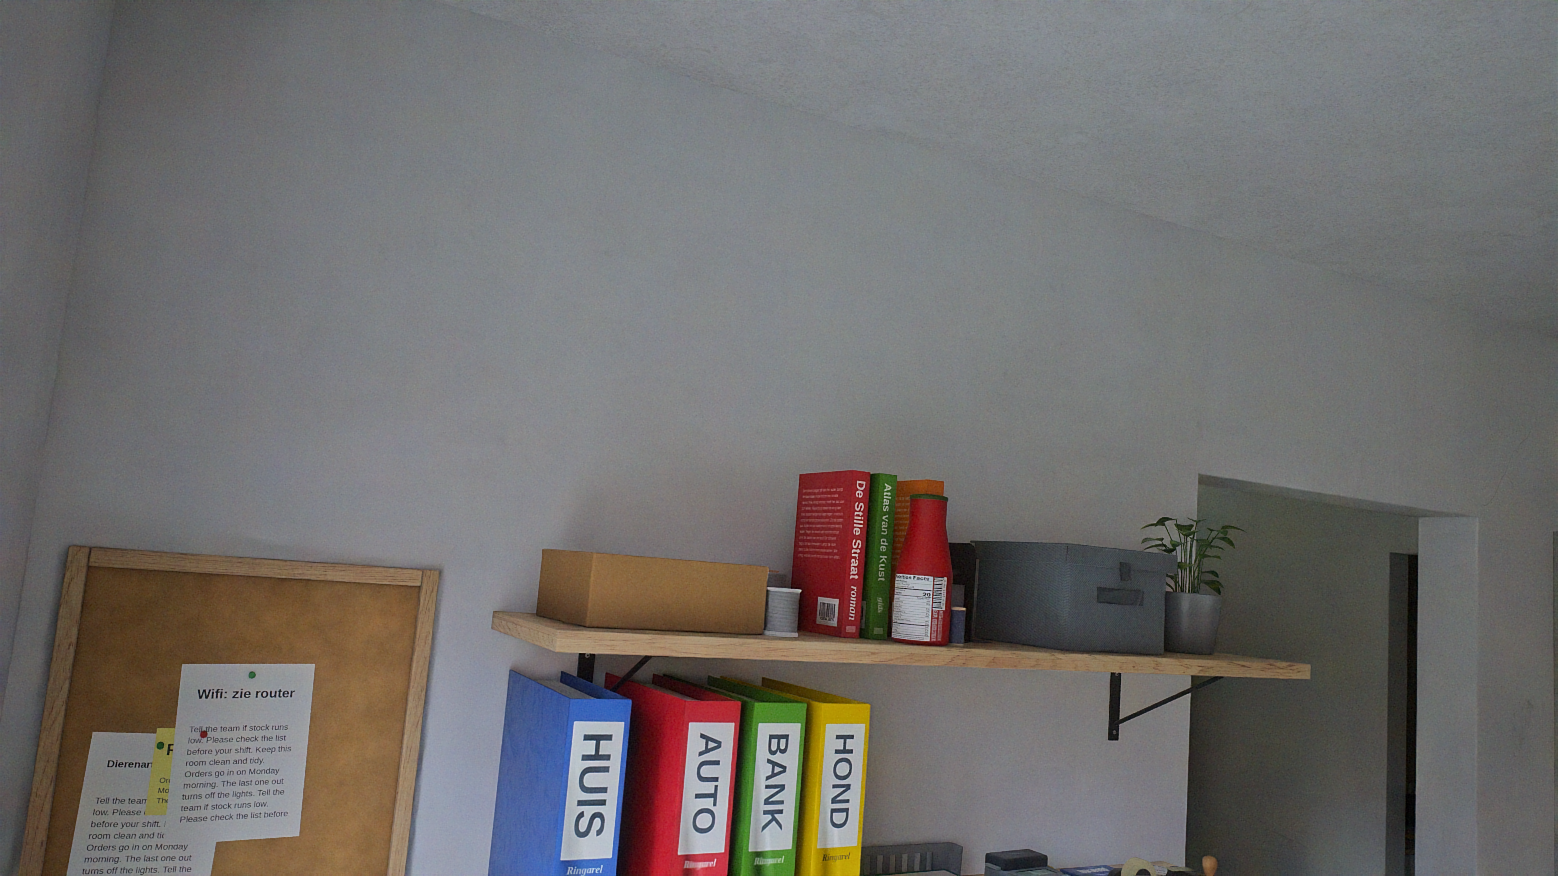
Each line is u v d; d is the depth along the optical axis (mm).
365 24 1484
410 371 1481
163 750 1304
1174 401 2158
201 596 1334
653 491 1633
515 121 1572
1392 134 1711
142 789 1291
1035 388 1994
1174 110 1688
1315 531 4592
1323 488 2350
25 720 1255
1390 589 4286
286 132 1428
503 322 1545
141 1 1359
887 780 1790
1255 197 2020
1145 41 1485
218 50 1396
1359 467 2414
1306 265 2375
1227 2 1373
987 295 1956
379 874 1407
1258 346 2285
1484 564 2609
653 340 1649
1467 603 2602
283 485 1398
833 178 1820
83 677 1272
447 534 1489
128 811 1283
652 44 1608
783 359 1752
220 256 1382
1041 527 1978
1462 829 2549
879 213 1858
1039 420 1993
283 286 1414
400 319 1479
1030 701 1940
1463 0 1327
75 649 1269
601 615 1328
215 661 1336
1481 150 1742
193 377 1358
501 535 1523
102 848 1269
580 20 1553
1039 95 1673
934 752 1837
